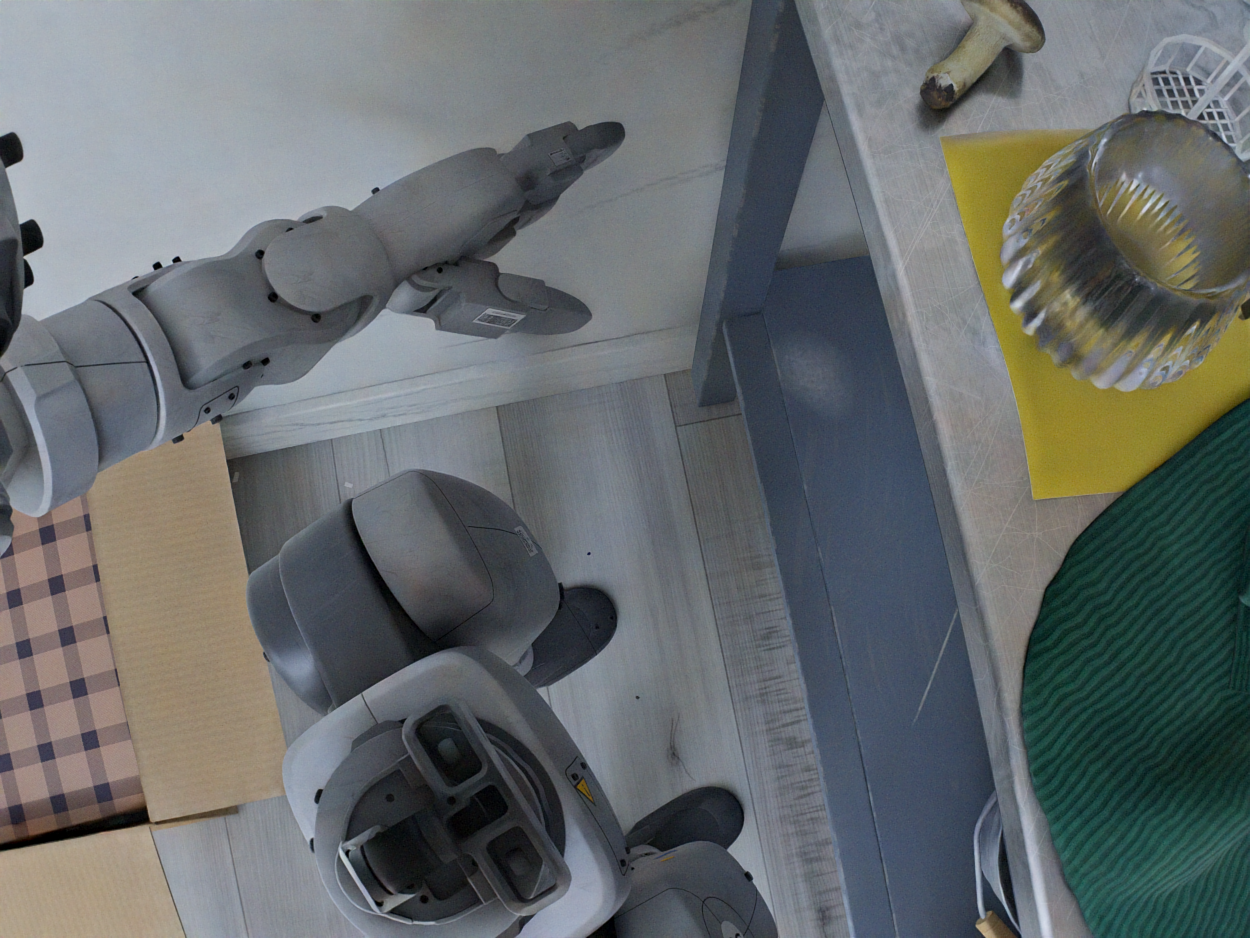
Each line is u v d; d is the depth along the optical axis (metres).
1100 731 0.389
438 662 0.485
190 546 1.040
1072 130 0.445
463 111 0.729
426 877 0.420
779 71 0.640
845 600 0.975
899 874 0.923
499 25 0.645
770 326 1.028
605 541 1.269
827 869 1.190
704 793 1.192
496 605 0.575
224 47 0.603
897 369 1.020
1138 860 0.367
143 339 0.405
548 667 1.201
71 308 0.406
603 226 0.941
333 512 0.573
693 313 1.181
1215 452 0.410
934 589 0.976
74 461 0.382
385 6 0.604
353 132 0.723
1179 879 0.370
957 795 0.937
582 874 0.465
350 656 0.529
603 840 0.474
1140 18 0.461
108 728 1.046
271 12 0.584
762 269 0.934
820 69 0.475
